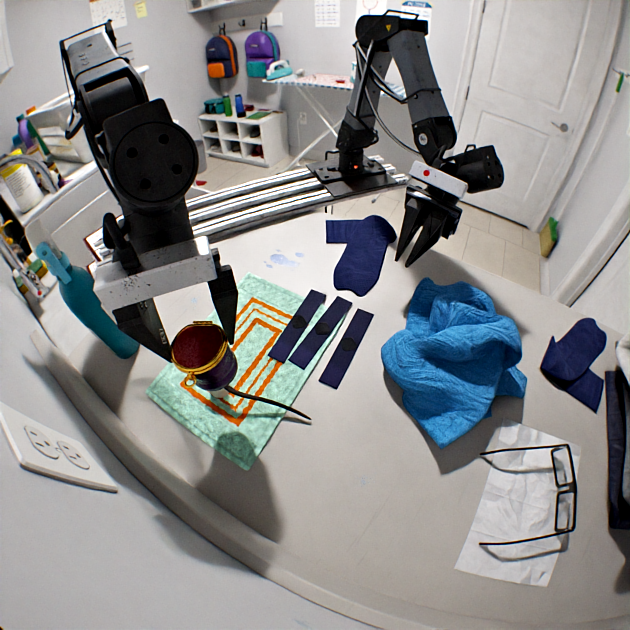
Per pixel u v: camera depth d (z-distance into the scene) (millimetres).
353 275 570
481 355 397
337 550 285
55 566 53
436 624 165
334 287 554
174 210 234
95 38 216
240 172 2642
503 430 378
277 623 120
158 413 391
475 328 378
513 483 325
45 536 65
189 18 1816
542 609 186
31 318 471
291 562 237
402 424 395
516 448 328
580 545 239
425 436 382
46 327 508
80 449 187
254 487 336
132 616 59
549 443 356
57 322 519
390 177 756
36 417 168
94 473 169
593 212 1246
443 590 240
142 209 174
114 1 1158
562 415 384
